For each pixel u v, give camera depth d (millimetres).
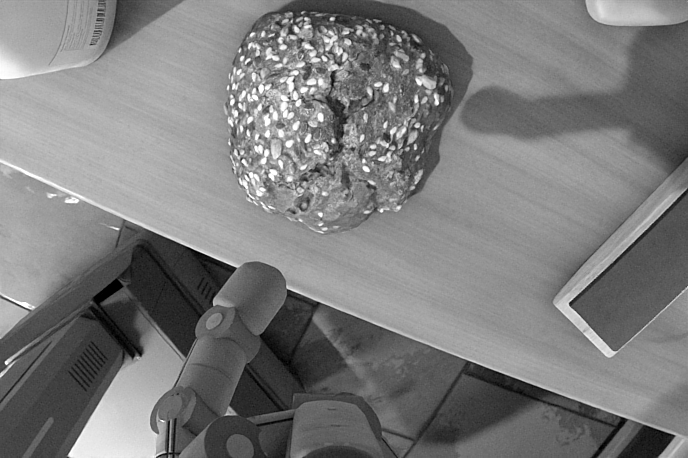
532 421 1291
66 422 693
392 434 1298
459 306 325
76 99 283
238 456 108
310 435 98
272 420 121
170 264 972
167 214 306
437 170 297
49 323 939
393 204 287
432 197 303
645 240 291
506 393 1258
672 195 285
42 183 1083
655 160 295
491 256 314
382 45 251
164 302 926
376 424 137
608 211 305
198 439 110
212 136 291
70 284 1029
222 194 302
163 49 275
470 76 280
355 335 1201
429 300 324
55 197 1093
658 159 294
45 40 204
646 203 299
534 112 286
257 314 182
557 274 319
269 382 1060
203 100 284
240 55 257
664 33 270
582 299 303
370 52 248
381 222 307
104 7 249
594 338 317
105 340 870
